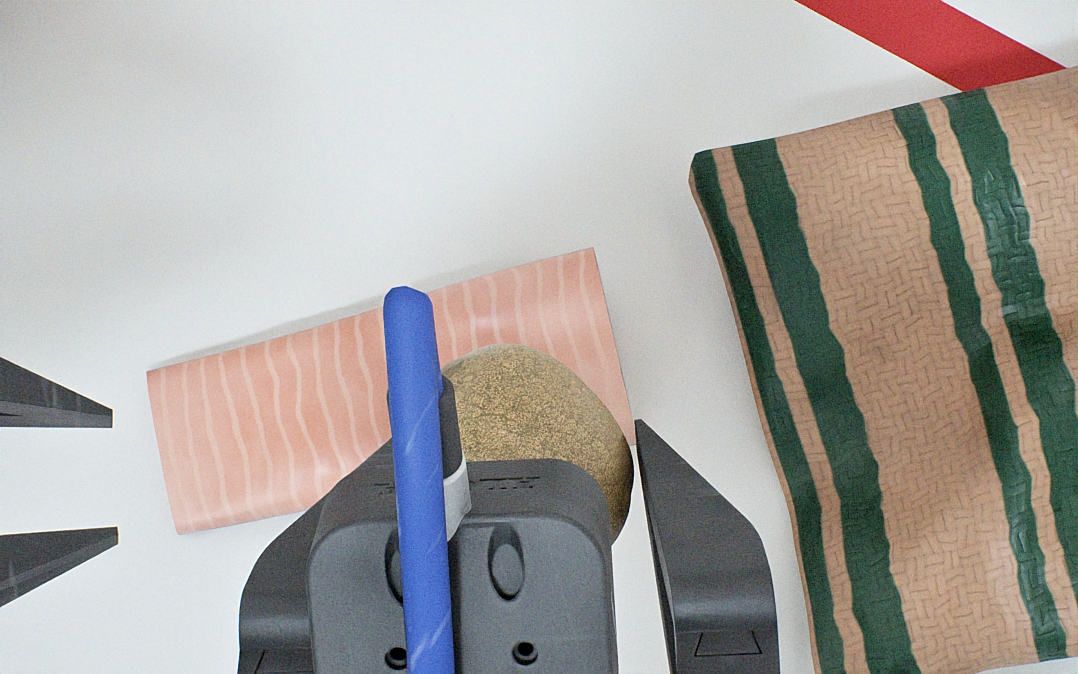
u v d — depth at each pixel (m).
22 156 0.880
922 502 0.814
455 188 0.867
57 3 0.890
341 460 0.833
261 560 0.612
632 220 0.861
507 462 0.511
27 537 0.630
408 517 0.475
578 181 0.865
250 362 0.846
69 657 0.846
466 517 0.489
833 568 0.815
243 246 0.869
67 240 0.873
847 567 0.813
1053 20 0.864
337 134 0.874
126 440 0.859
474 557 0.491
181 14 0.886
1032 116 0.819
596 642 0.495
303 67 0.879
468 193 0.867
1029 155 0.815
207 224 0.871
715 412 0.847
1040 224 0.819
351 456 0.833
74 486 0.857
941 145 0.818
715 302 0.854
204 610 0.846
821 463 0.836
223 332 0.863
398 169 0.870
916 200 0.818
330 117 0.875
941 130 0.820
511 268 0.842
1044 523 0.810
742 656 0.589
